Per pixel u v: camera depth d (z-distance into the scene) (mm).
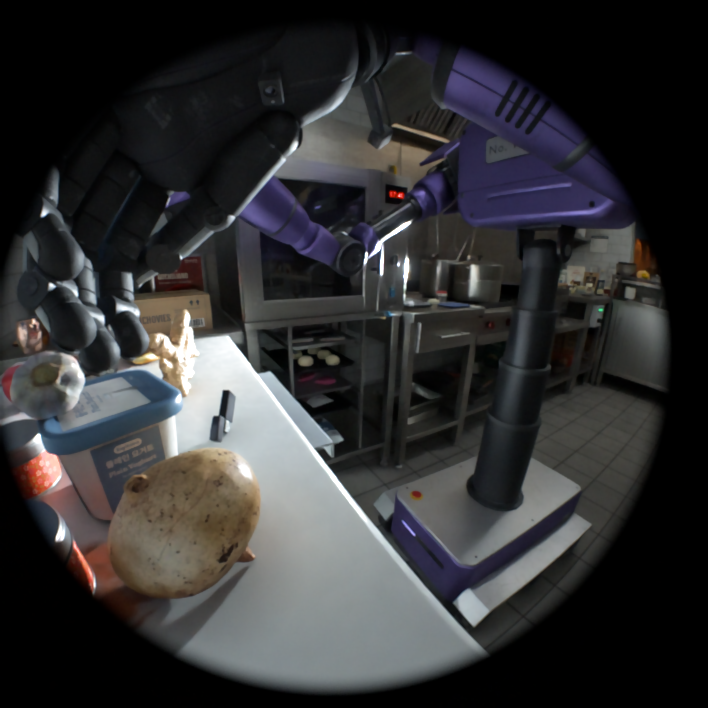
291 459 328
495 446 920
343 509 259
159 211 224
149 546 140
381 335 1617
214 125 187
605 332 2461
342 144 1664
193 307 937
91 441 196
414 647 148
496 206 773
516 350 839
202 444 353
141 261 241
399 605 176
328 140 1621
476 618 713
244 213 684
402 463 1631
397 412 1667
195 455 187
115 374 301
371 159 1772
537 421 880
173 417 262
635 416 1990
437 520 917
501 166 731
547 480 1061
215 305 1566
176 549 141
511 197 727
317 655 146
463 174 850
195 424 398
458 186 880
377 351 2214
